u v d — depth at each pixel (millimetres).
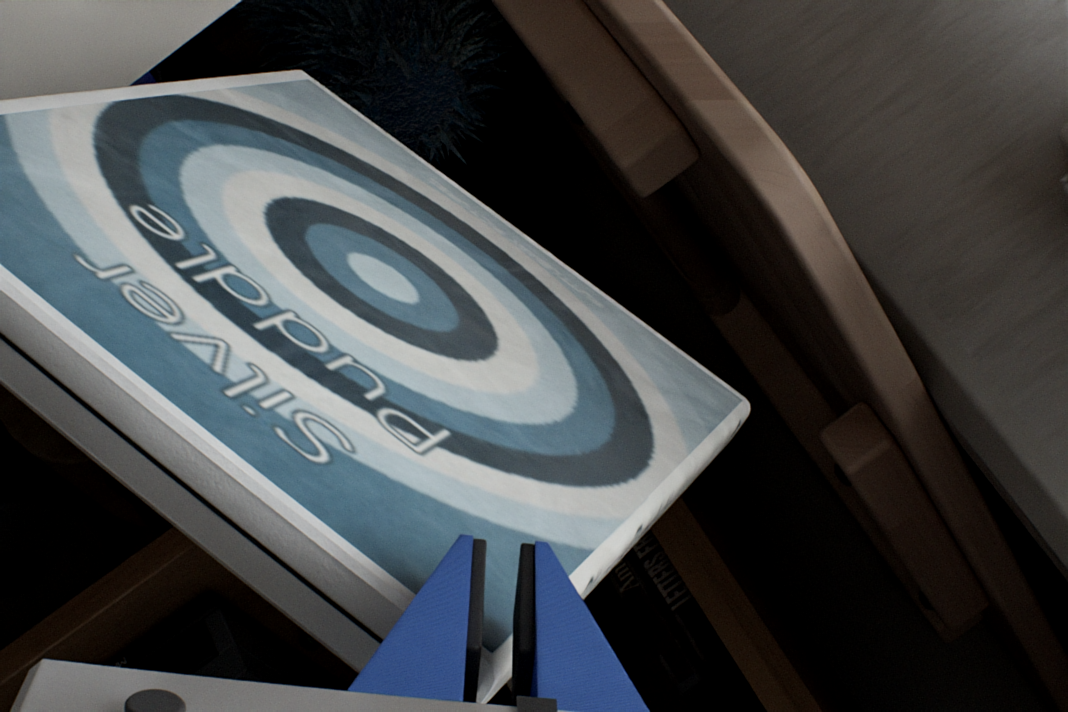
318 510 277
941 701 1042
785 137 675
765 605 863
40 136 334
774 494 1150
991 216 624
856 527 1117
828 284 553
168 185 350
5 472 1217
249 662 910
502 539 305
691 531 808
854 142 661
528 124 1380
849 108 669
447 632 242
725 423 422
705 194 752
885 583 1091
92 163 337
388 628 271
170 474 276
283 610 275
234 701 191
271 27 839
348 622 272
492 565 295
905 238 633
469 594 258
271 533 273
